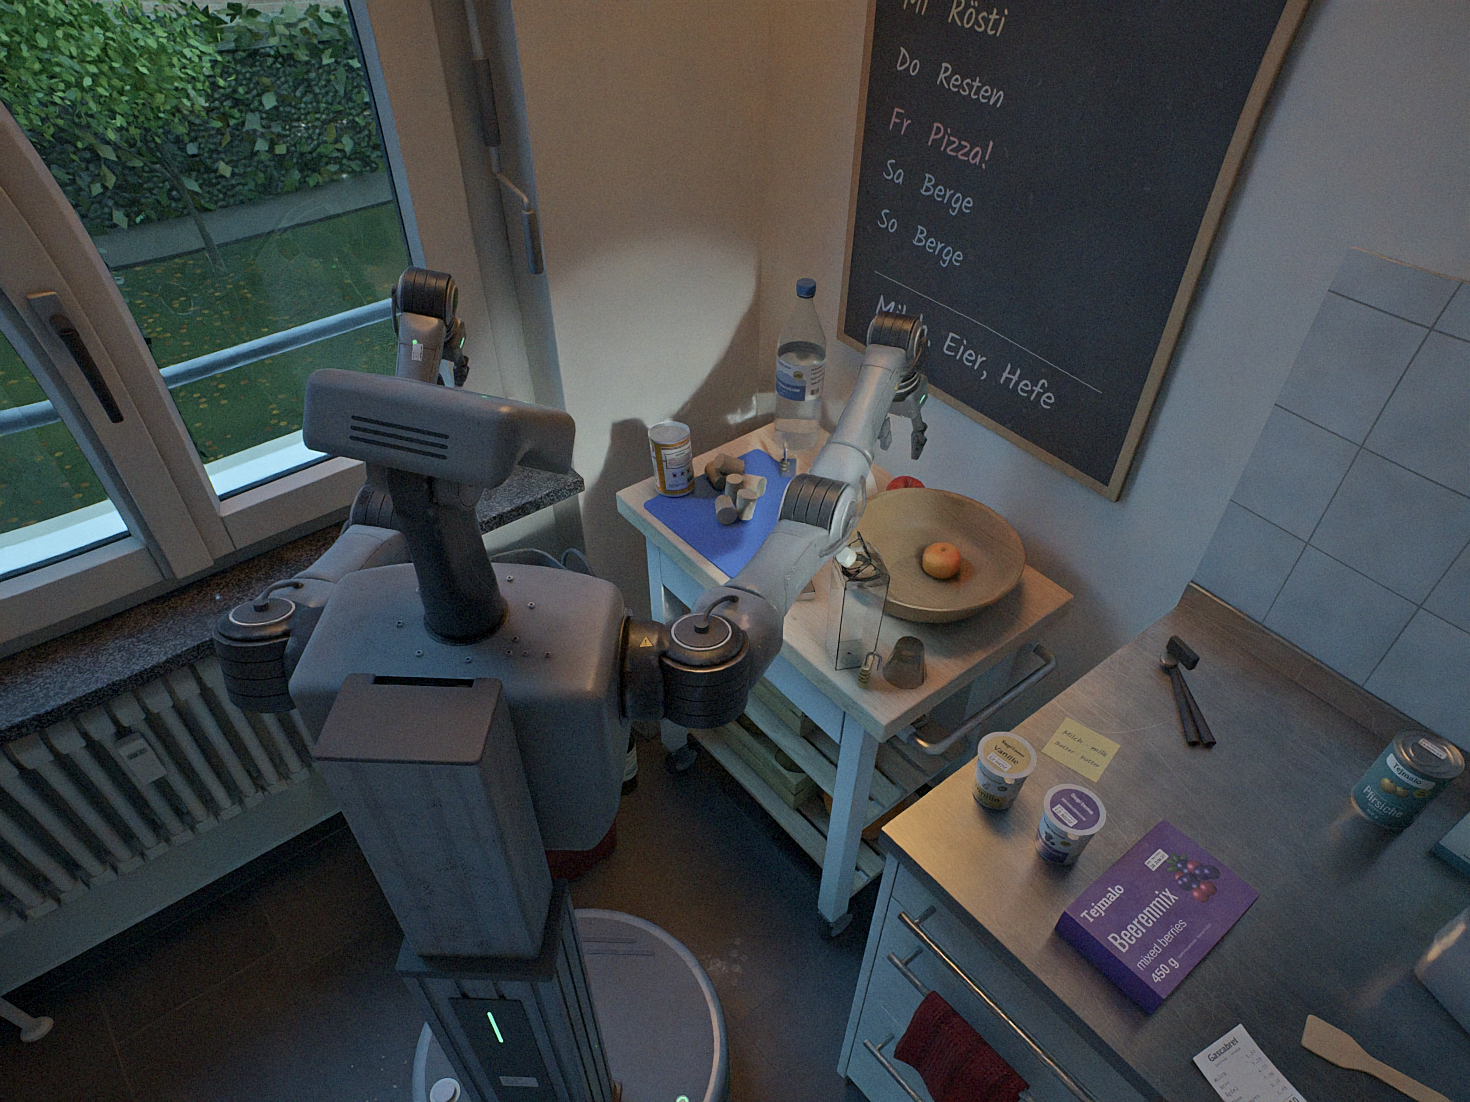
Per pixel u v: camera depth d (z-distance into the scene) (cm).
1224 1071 95.9
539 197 146.9
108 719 151.5
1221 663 135.6
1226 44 104.2
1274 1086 95.2
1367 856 114.2
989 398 153.7
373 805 79.8
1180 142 112.3
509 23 130.5
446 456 74.5
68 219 119.8
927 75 135.0
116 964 192.3
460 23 136.2
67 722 149.2
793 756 180.3
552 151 143.9
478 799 78.9
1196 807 118.4
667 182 160.3
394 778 77.0
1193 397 127.6
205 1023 184.6
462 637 89.5
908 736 144.3
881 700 139.3
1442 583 112.3
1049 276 134.8
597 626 91.9
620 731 97.8
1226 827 116.5
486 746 77.3
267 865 207.1
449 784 77.4
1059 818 107.3
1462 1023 100.6
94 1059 180.0
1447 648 115.3
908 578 156.9
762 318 192.0
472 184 151.1
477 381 170.5
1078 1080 109.9
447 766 75.6
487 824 81.6
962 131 134.9
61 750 149.3
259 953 194.8
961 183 139.1
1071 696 130.4
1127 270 125.2
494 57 137.6
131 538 148.1
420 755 75.4
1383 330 105.0
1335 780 121.9
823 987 193.8
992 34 124.4
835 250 167.3
